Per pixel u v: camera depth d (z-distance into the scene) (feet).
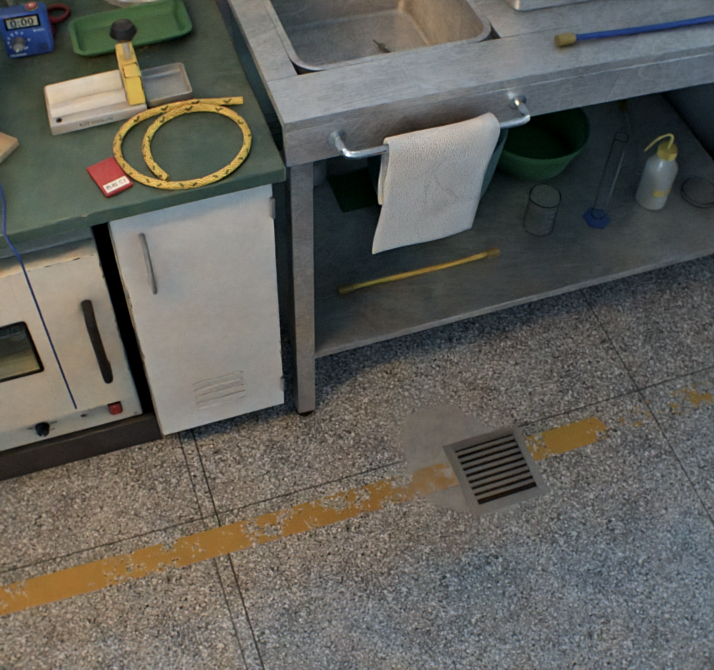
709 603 6.166
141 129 4.797
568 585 6.231
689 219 7.174
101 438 6.519
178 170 4.633
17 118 4.834
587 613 6.120
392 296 6.649
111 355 5.665
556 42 5.025
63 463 6.606
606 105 7.895
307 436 6.828
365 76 4.826
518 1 5.145
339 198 7.157
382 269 6.785
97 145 4.724
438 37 5.722
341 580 6.216
